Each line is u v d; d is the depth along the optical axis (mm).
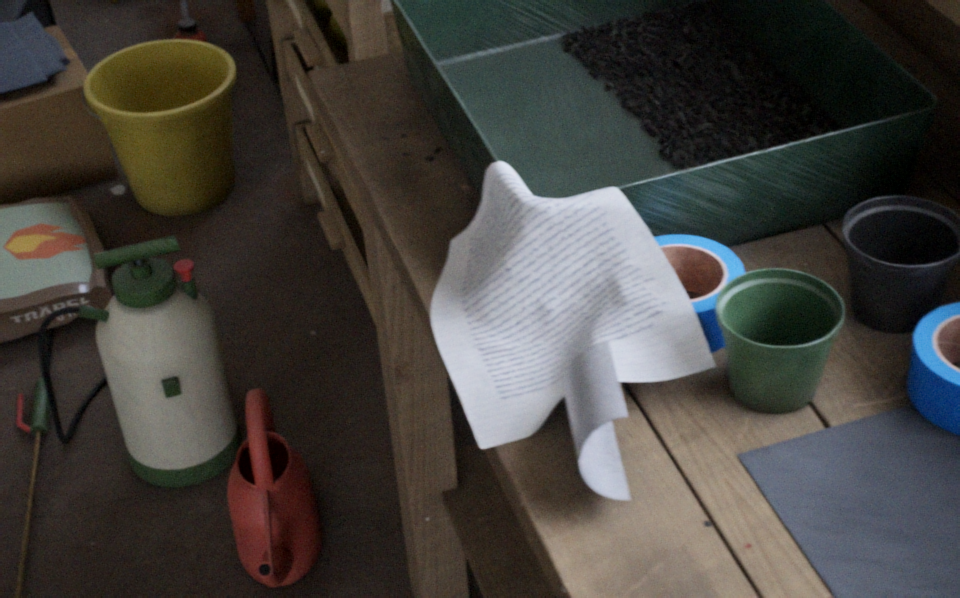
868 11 1727
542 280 1310
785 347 1163
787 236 1411
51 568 2301
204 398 2333
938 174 1472
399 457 1984
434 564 2086
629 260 1300
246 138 3216
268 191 3054
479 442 1223
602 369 1162
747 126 1554
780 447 1196
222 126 2934
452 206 1485
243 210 3007
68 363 2673
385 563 2261
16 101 2957
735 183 1344
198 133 2886
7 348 2717
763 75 1617
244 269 2855
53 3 3749
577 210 1286
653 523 1143
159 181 2941
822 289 1225
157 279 2245
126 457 2477
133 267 2236
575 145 1548
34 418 2527
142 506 2388
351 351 2648
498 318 1328
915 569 1093
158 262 2279
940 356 1192
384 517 2334
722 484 1171
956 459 1175
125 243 2945
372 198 1505
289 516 2174
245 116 3285
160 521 2360
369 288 2469
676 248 1330
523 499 1171
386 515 2337
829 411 1226
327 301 2762
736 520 1141
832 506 1144
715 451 1199
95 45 3572
